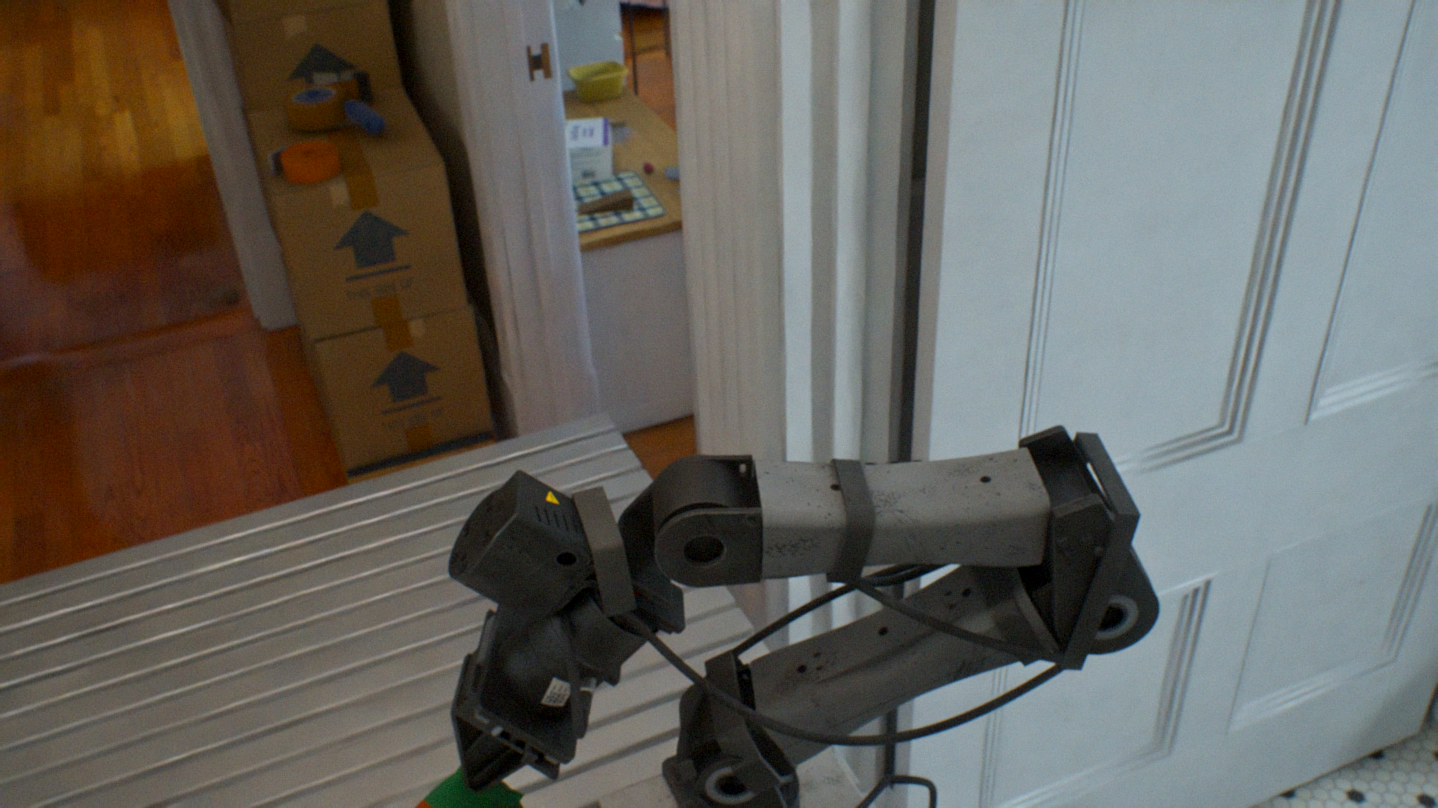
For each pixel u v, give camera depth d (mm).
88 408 3139
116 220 3965
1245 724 1935
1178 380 1498
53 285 3645
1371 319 1585
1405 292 1585
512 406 2693
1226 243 1414
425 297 2533
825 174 1204
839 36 1125
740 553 777
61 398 3179
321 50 2670
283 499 2826
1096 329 1401
